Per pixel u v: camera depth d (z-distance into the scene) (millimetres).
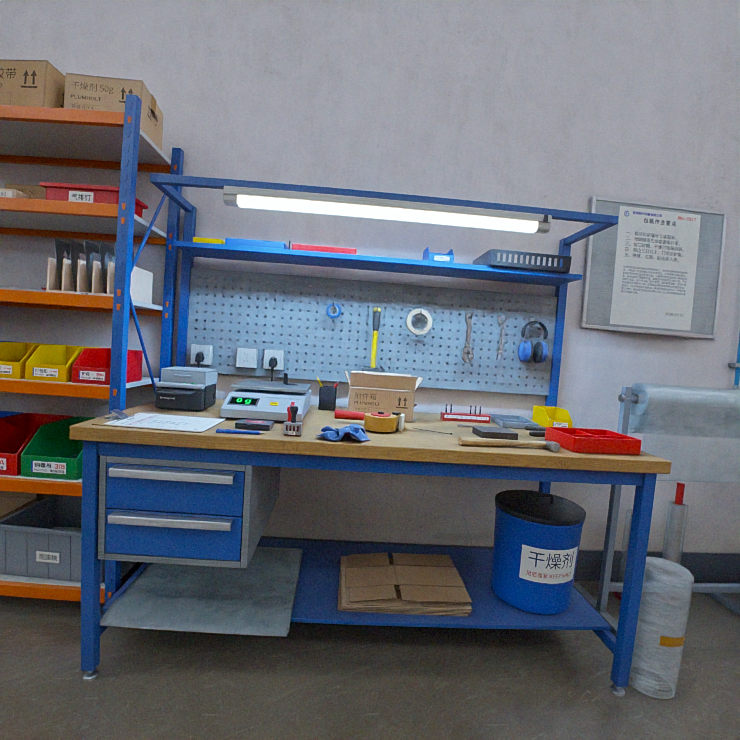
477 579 1748
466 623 1450
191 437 1222
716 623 1786
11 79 1483
